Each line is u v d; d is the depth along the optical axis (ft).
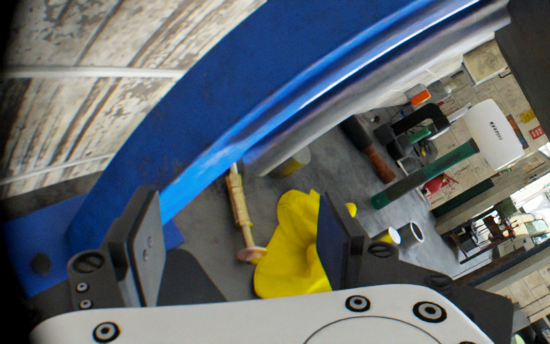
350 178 2.241
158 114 0.359
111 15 0.315
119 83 0.462
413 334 0.192
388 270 0.295
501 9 0.471
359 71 0.470
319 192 1.745
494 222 13.264
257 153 0.461
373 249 0.325
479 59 4.139
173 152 0.373
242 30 0.362
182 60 0.607
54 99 0.301
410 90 4.455
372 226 2.170
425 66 0.491
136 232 0.181
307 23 0.375
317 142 2.022
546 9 0.333
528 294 8.353
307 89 0.466
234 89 0.375
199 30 0.566
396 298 0.228
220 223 0.940
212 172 0.506
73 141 0.432
